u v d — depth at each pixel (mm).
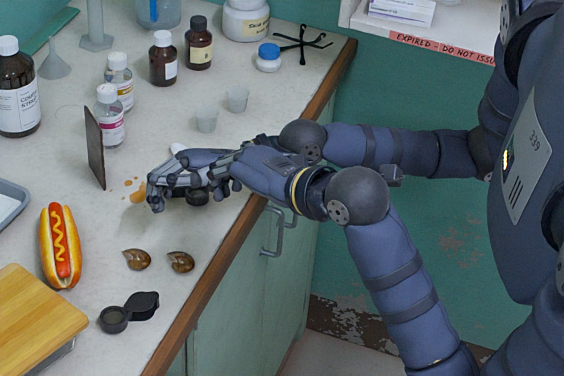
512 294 1055
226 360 1712
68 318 1195
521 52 1134
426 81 1877
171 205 1461
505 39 1185
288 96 1701
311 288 2367
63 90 1668
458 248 2119
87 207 1443
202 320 1480
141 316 1284
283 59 1791
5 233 1387
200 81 1717
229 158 1171
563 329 865
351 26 1602
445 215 2073
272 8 1896
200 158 1327
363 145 1387
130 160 1535
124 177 1502
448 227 2091
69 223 1352
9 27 1716
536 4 1132
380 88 1926
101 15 1867
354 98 1964
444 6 1652
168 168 1324
